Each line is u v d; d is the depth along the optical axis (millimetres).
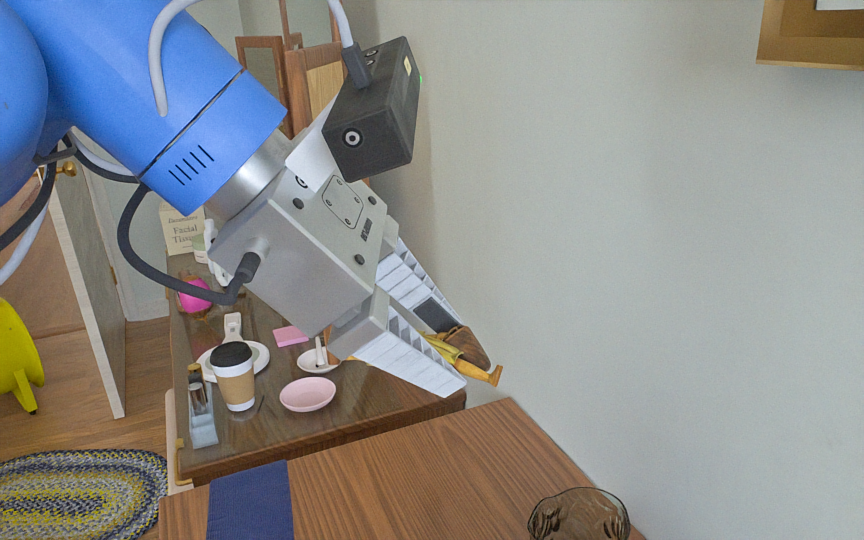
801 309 423
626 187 566
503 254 825
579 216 645
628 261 585
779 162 416
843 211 382
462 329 396
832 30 338
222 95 282
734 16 426
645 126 528
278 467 769
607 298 628
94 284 2308
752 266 454
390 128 246
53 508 1891
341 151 252
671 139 503
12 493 1961
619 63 542
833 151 380
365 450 797
